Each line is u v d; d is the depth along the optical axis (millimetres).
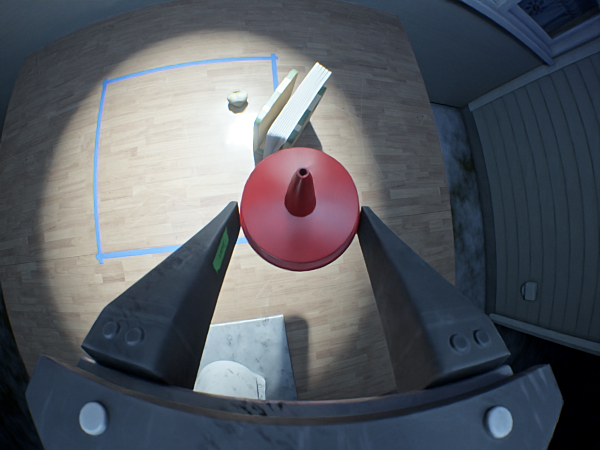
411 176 599
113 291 421
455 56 967
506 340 1875
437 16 679
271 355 497
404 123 599
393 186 584
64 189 387
